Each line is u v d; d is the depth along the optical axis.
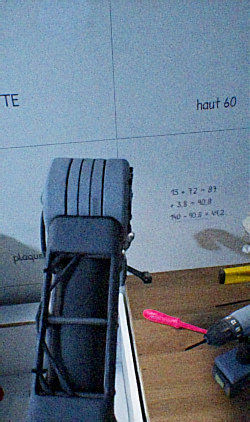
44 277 0.391
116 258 0.396
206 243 1.261
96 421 0.338
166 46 0.931
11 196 1.104
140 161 1.084
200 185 1.143
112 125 1.022
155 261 1.281
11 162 1.050
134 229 1.205
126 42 0.917
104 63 0.938
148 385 0.946
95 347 0.377
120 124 1.022
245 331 0.811
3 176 1.069
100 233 0.399
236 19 0.914
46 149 1.040
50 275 0.391
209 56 0.952
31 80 0.943
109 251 0.392
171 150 1.075
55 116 0.995
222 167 1.119
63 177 0.413
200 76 0.976
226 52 0.951
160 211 1.179
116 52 0.927
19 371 1.437
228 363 0.909
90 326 0.380
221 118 1.040
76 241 0.397
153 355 1.019
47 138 1.024
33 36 0.892
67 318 0.378
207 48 0.942
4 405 1.339
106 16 0.884
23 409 1.321
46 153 1.046
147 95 0.988
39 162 1.057
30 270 1.252
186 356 1.011
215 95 1.005
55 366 0.360
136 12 0.886
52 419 0.340
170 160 1.091
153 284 1.251
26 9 0.862
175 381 0.951
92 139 1.037
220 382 0.913
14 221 1.149
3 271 1.244
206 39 0.931
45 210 0.411
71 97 0.973
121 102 0.992
